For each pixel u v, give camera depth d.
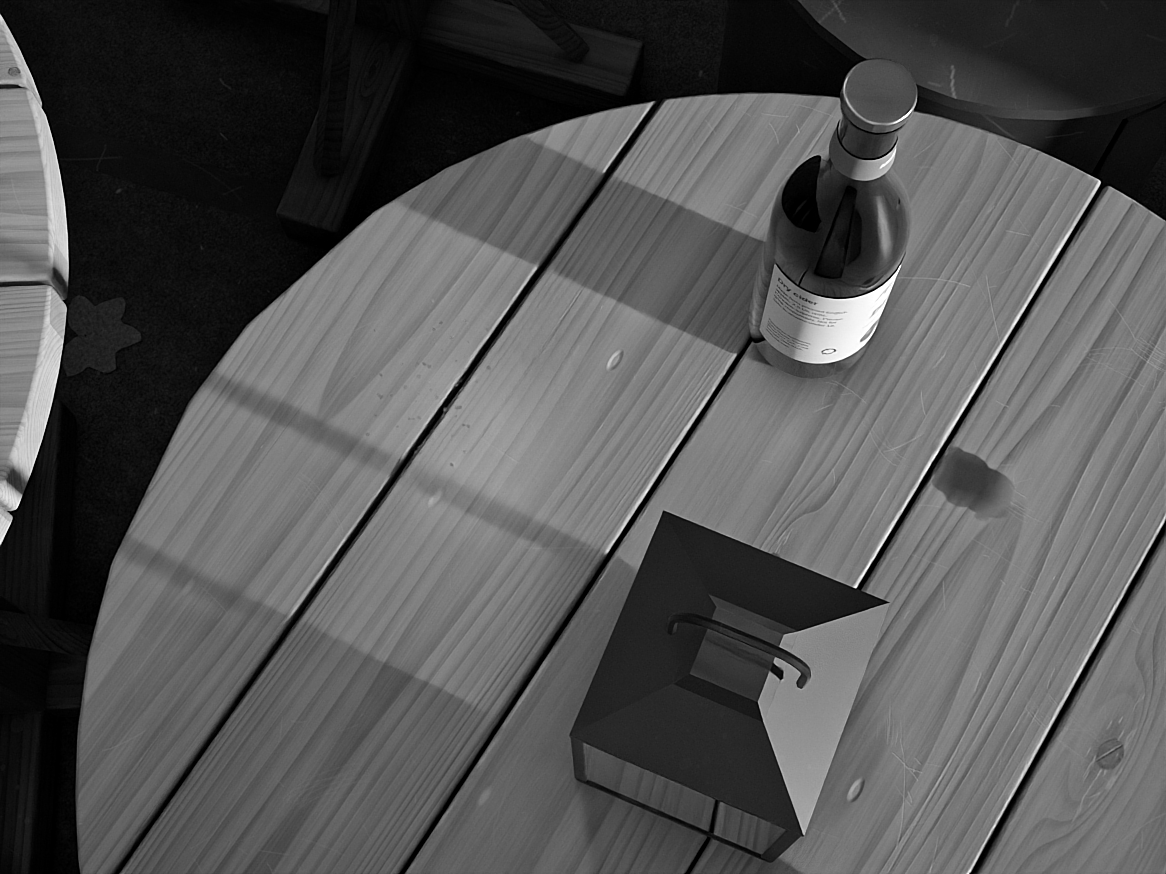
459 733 0.879
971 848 0.861
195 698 0.885
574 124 0.988
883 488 0.919
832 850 0.860
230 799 0.869
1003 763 0.874
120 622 0.897
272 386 0.938
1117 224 0.967
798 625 0.729
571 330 0.948
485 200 0.973
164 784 0.871
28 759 1.778
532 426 0.930
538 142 0.984
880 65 0.715
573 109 2.094
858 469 0.923
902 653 0.891
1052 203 0.972
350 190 1.979
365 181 2.013
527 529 0.912
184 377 1.988
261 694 0.885
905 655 0.891
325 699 0.884
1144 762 0.873
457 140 2.083
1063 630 0.895
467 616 0.898
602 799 0.868
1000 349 0.946
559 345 0.945
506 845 0.861
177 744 0.877
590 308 0.952
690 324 0.949
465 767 0.874
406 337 0.947
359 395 0.936
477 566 0.906
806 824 0.724
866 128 0.711
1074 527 0.912
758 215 0.969
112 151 2.078
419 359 0.941
